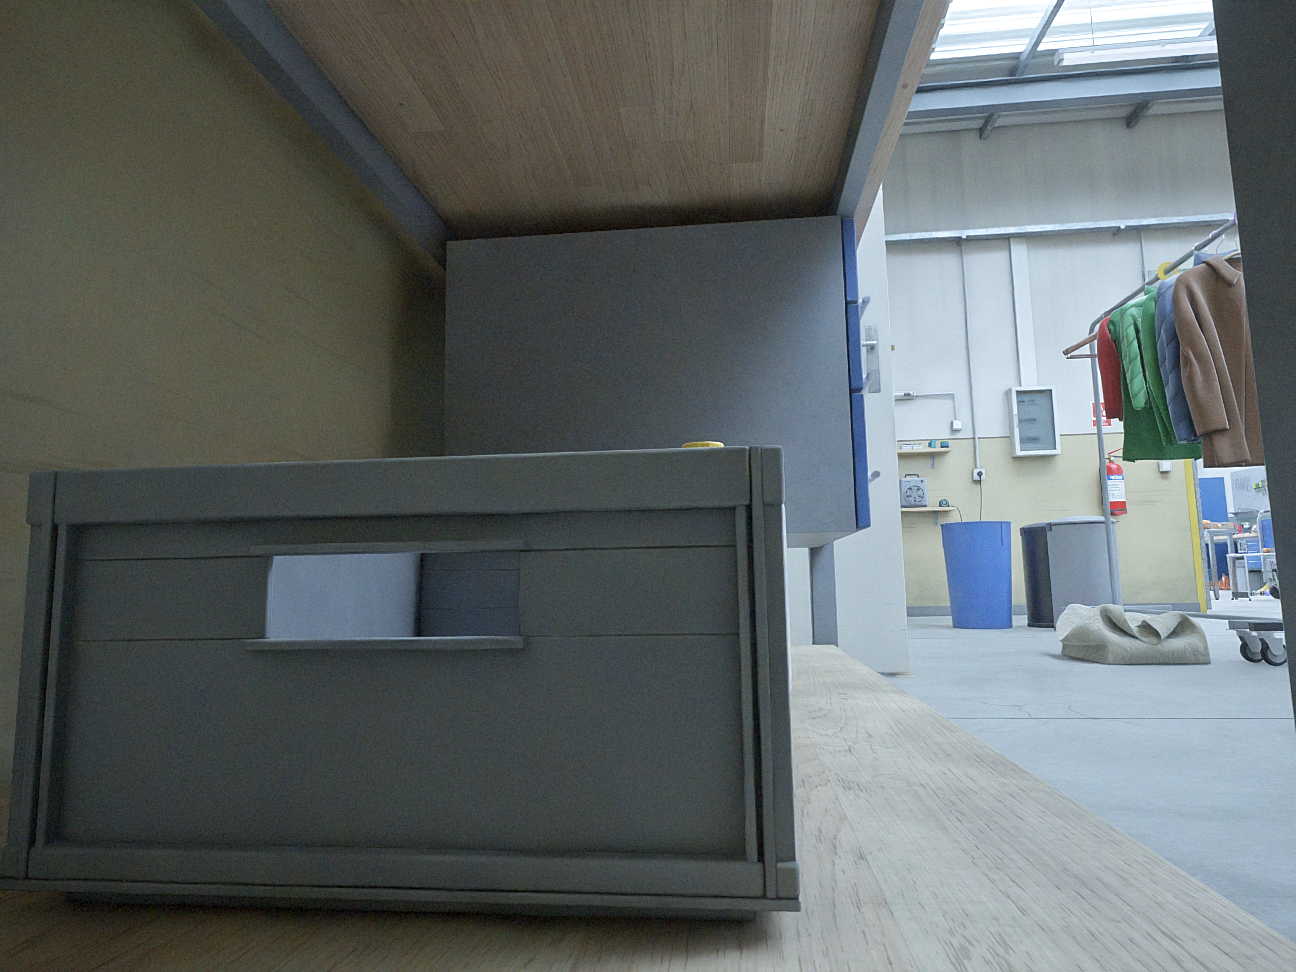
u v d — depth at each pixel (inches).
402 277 49.22
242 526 12.72
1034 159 264.11
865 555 102.46
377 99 35.94
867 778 19.66
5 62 22.30
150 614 12.72
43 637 12.57
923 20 31.46
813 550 61.31
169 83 28.92
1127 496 248.21
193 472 12.59
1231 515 552.87
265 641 12.13
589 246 45.36
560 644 11.93
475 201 45.64
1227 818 39.42
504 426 44.65
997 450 254.28
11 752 21.81
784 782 11.11
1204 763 50.89
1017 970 9.95
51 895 12.98
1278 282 8.42
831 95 36.23
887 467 103.25
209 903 12.35
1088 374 253.92
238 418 32.35
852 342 43.10
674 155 41.09
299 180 37.60
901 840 14.97
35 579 12.76
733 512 11.87
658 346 44.20
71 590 12.83
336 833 11.97
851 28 31.85
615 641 11.84
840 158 41.67
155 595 12.75
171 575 12.76
